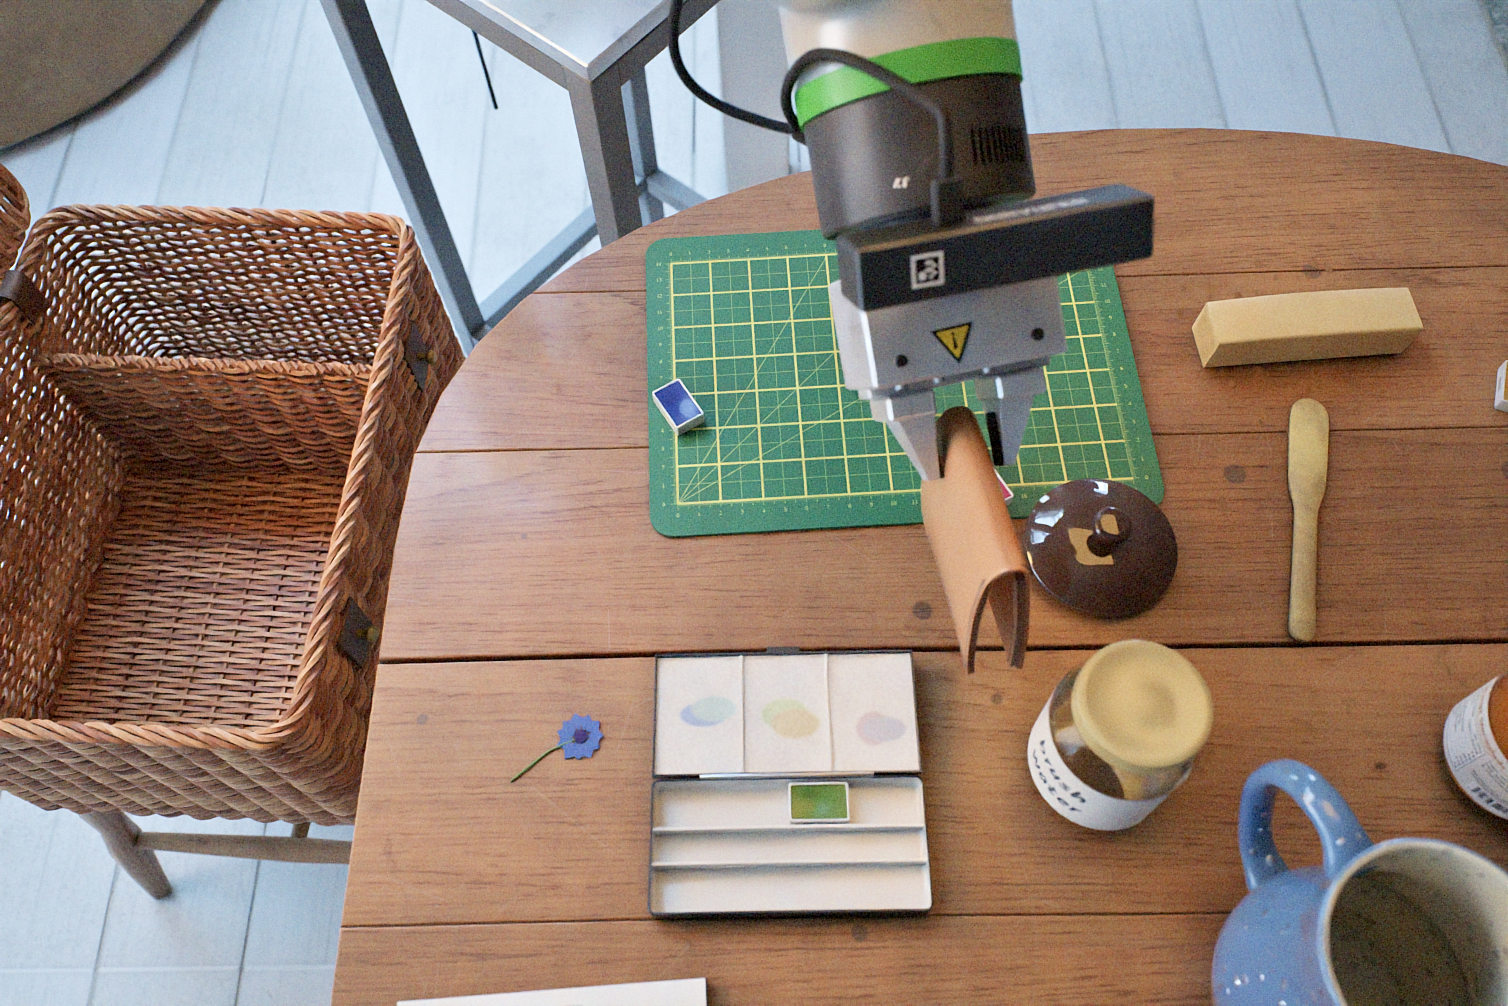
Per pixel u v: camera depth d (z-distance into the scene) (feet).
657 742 2.149
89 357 3.125
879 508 2.376
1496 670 2.206
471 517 2.402
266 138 6.153
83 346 3.360
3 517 3.030
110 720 3.262
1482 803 2.053
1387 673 2.208
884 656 2.204
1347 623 2.253
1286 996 1.649
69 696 3.297
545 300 2.641
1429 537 2.328
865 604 2.293
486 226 5.866
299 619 3.369
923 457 1.923
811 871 2.071
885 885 2.058
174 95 6.305
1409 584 2.285
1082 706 1.830
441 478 2.444
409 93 6.269
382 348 2.937
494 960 2.027
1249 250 2.649
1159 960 2.001
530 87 6.267
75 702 3.291
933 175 1.751
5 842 4.591
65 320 3.268
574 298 2.641
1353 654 2.226
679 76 1.927
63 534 3.282
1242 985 1.749
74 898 4.492
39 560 3.194
